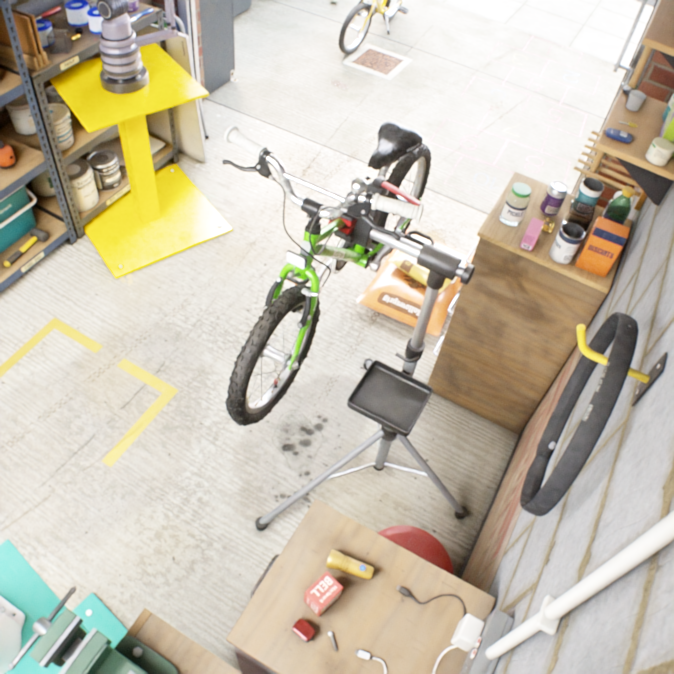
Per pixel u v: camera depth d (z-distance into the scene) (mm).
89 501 2206
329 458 2424
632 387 1011
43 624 1085
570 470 878
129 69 2473
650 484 693
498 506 2067
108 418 2430
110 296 2827
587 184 2073
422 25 4983
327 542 1281
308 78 4237
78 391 2493
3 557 1312
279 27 4703
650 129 1666
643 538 559
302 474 2369
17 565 1306
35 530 2113
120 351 2640
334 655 1140
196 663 1130
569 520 994
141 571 2071
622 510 748
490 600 1234
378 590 1227
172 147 3424
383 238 1540
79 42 2552
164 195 3287
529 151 3941
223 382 2596
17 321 2681
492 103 4280
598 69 4843
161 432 2418
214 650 1937
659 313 1066
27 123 2747
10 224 2763
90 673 996
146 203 3053
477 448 2518
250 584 2086
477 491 2396
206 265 3011
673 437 692
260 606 1184
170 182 3361
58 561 2056
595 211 2111
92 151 3278
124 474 2289
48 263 2917
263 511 2258
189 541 2157
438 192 3560
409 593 1223
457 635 1025
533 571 1063
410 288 2894
